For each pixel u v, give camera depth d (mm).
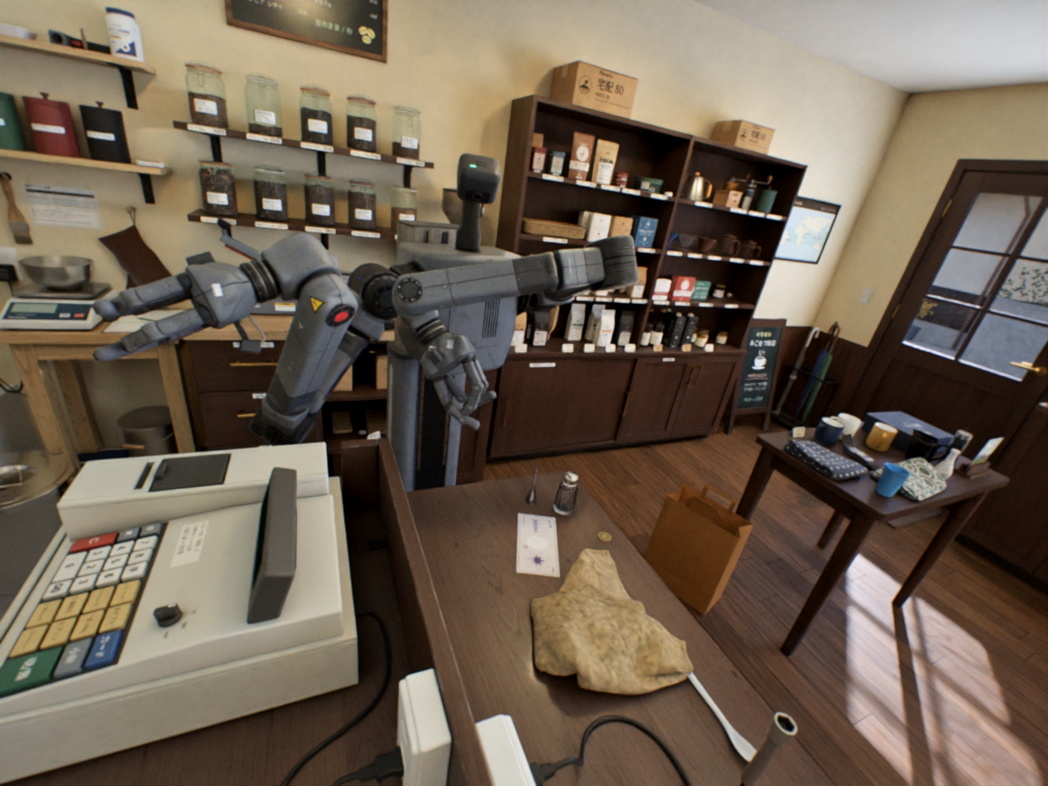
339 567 619
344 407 2322
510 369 2399
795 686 1651
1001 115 2610
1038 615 2169
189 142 1716
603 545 875
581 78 1934
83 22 1477
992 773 1461
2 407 1740
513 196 2125
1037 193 2495
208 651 465
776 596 2045
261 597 471
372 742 520
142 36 1544
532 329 2464
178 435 1882
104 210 1707
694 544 1851
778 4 2094
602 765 532
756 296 2956
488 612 701
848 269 3425
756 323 3341
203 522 604
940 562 2440
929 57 2383
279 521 532
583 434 2845
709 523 1784
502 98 2069
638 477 2780
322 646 518
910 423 1951
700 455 3149
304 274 655
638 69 2247
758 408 3570
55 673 418
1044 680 1826
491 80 2020
